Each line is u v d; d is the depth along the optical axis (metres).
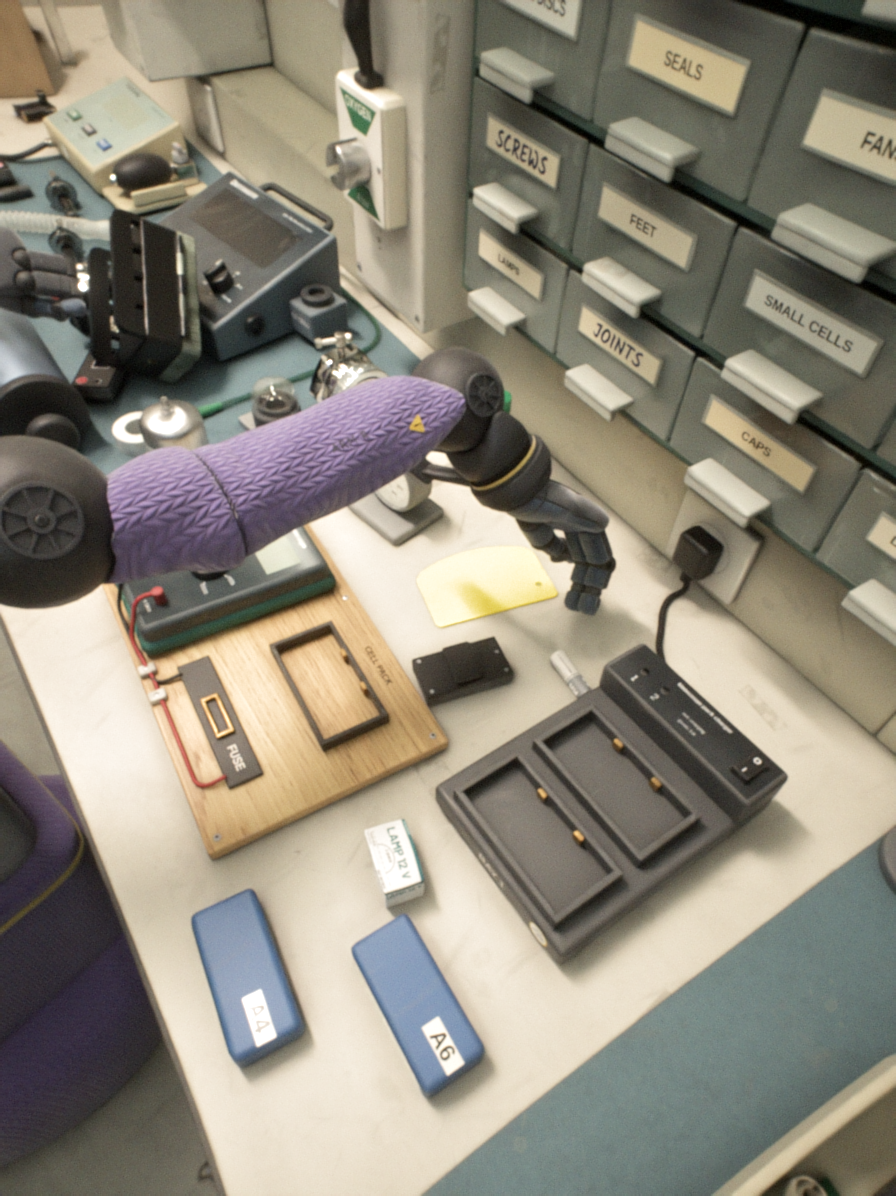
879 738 0.667
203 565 0.471
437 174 0.722
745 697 0.696
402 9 0.650
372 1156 0.486
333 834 0.610
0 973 1.077
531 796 0.599
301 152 1.110
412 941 0.537
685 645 0.730
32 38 1.411
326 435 0.492
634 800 0.599
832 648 0.667
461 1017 0.509
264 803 0.607
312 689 0.672
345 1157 0.486
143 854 0.599
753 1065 0.518
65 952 1.167
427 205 0.736
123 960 1.238
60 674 0.699
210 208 1.053
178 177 1.231
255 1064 0.515
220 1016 0.509
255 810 0.603
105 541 0.424
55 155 1.328
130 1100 1.286
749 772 0.575
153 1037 1.301
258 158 1.231
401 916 0.547
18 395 0.800
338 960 0.554
